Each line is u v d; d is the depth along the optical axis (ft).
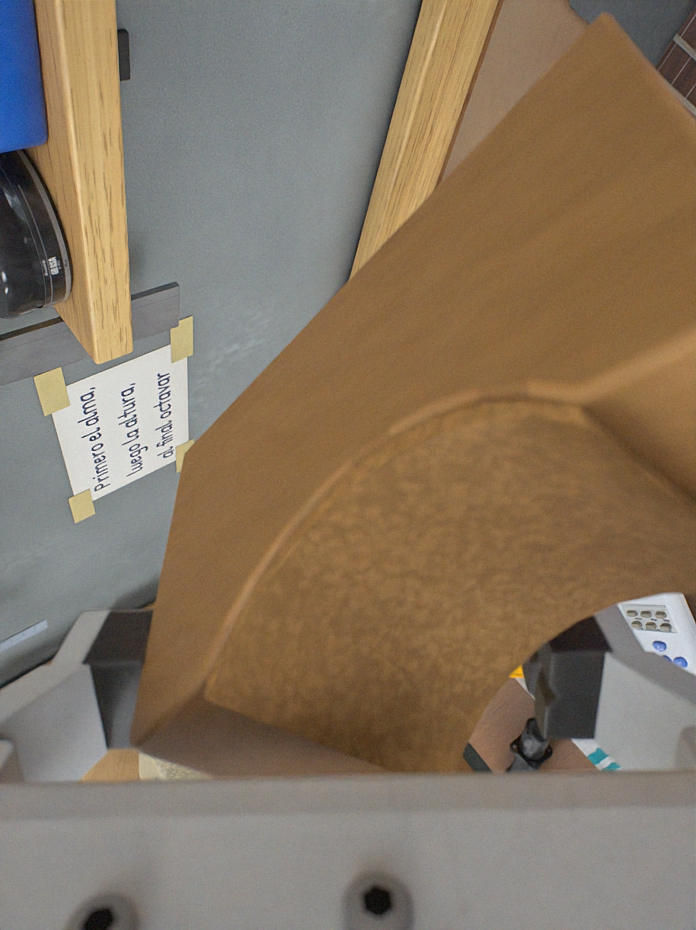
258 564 0.320
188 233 1.452
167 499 2.202
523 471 0.267
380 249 0.396
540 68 1.423
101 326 1.046
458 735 0.373
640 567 0.312
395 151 1.595
